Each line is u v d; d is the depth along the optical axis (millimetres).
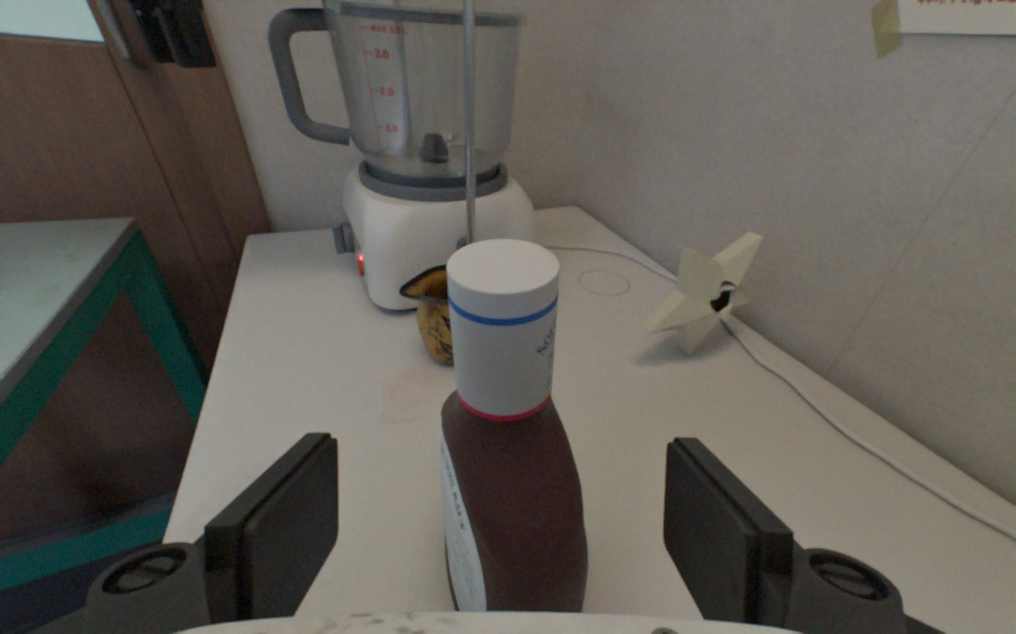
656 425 405
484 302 139
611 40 739
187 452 1055
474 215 473
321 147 712
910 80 388
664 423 407
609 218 820
